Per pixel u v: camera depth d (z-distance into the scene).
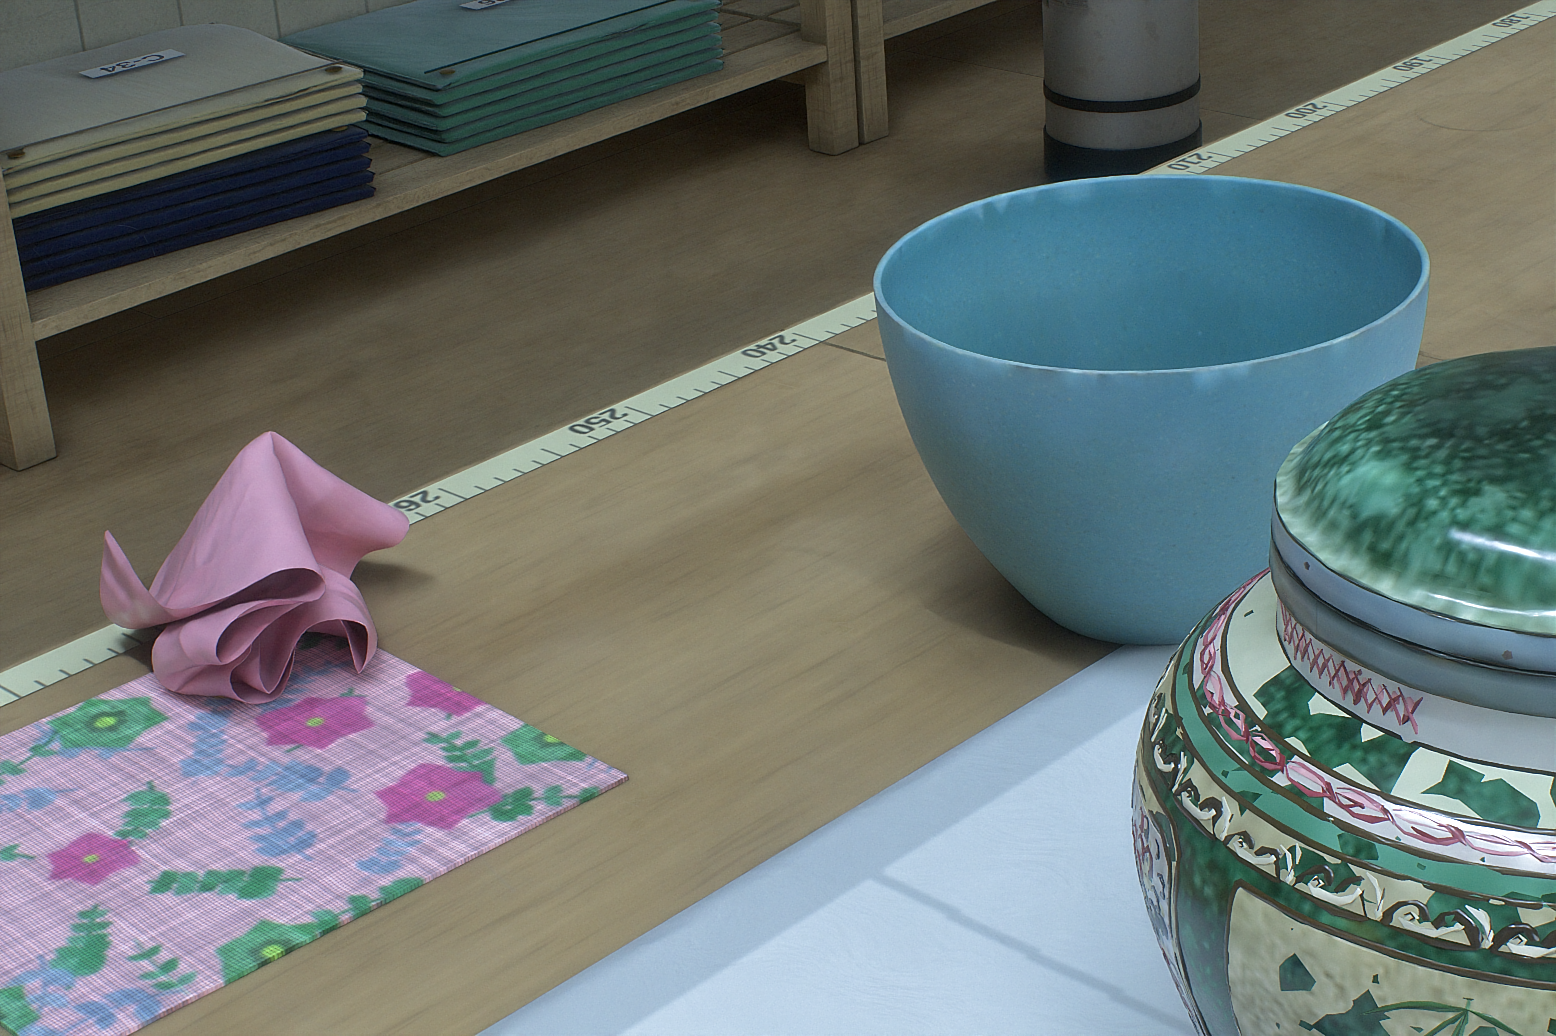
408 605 1.020
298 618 0.958
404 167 3.085
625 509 1.083
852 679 0.947
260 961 0.813
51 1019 0.794
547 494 1.100
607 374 2.876
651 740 0.919
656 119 3.243
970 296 1.009
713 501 1.084
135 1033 0.788
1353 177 1.377
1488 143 1.410
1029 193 1.011
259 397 2.882
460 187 3.059
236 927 0.831
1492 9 3.871
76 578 2.520
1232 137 1.444
